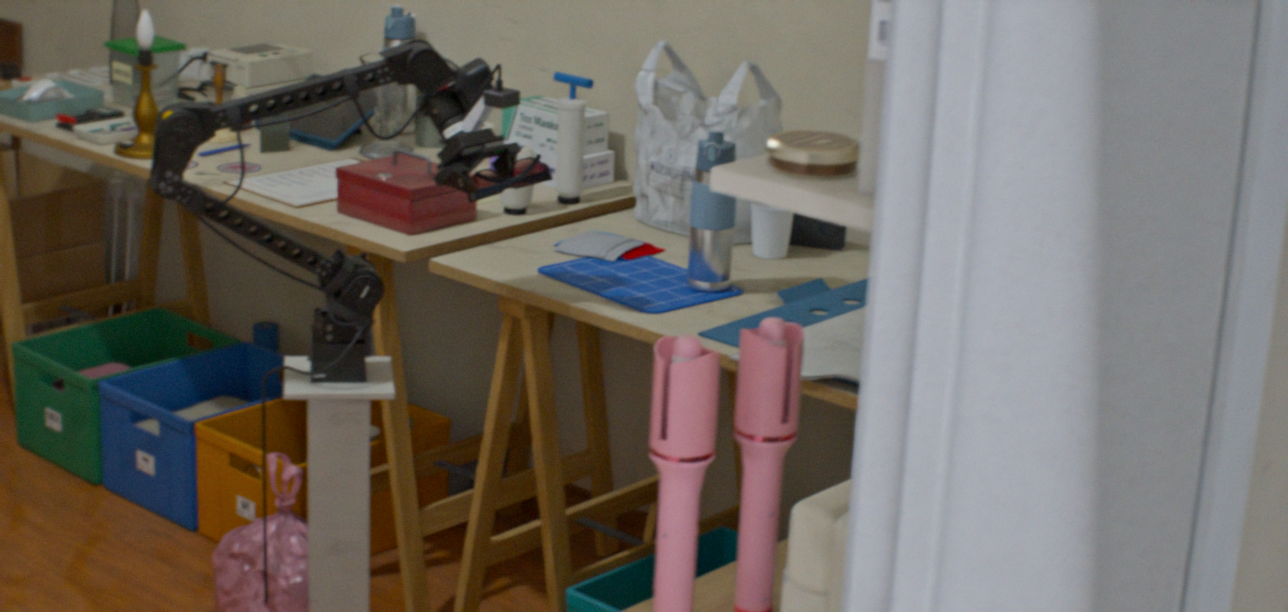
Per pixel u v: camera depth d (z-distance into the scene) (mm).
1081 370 1392
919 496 1484
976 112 1400
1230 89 1283
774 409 2075
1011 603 1464
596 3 4323
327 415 3539
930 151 1439
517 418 4544
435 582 4307
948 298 1437
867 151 1607
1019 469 1439
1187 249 1324
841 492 1835
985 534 1468
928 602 1500
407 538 4048
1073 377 1397
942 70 1405
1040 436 1423
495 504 3915
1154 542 1379
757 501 2115
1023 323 1415
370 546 4398
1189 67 1299
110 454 4615
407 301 4873
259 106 3384
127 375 4638
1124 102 1334
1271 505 1457
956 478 1475
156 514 4550
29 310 5126
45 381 4883
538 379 3731
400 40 4575
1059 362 1402
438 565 4384
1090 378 1389
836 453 4134
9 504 4554
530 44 4466
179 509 4482
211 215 3410
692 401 2008
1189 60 1298
